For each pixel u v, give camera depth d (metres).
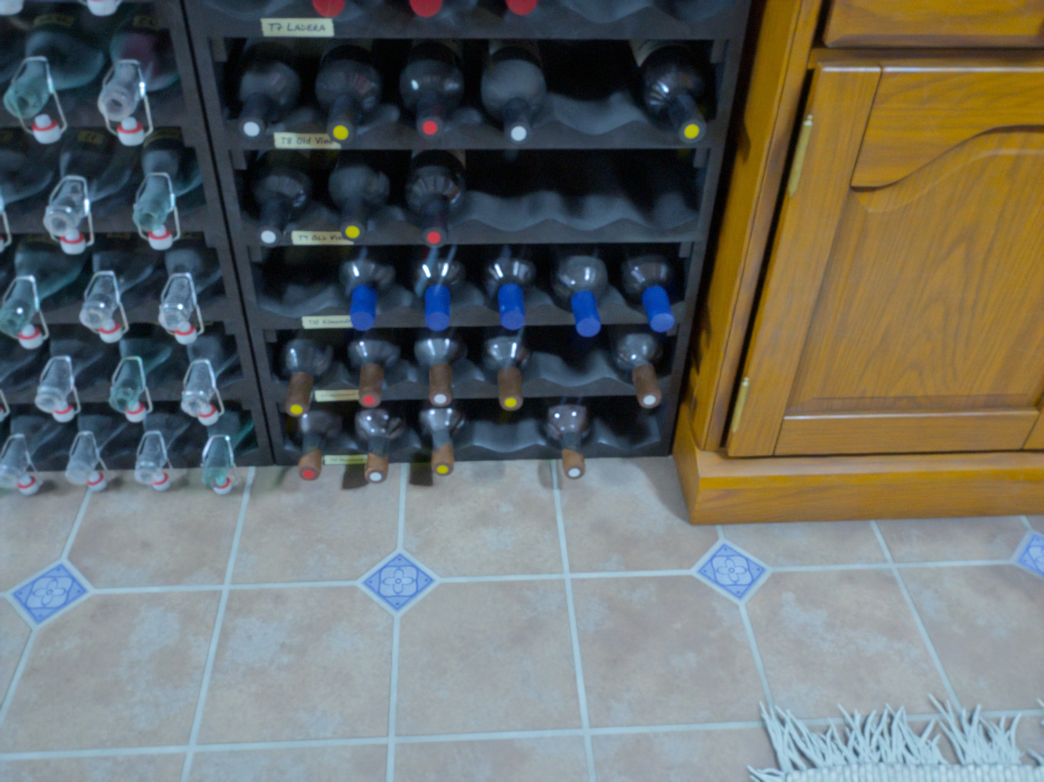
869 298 1.115
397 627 1.186
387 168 1.158
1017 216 1.053
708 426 1.262
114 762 1.040
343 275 1.212
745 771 1.051
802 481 1.286
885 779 1.039
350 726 1.080
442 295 1.176
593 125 1.094
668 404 1.362
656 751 1.067
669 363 1.340
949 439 1.276
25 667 1.128
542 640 1.176
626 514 1.341
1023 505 1.342
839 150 0.982
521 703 1.108
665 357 1.351
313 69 1.154
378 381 1.248
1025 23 0.906
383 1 0.974
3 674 1.120
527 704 1.108
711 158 1.109
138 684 1.114
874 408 1.244
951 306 1.131
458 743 1.068
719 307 1.183
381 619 1.194
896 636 1.194
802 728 1.081
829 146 0.978
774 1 0.960
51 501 1.331
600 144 1.089
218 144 1.061
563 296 1.223
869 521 1.343
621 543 1.300
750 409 1.217
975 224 1.056
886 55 0.940
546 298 1.236
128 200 1.108
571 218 1.172
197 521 1.310
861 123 0.964
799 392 1.214
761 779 1.045
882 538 1.320
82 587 1.219
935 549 1.306
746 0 0.992
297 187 1.114
